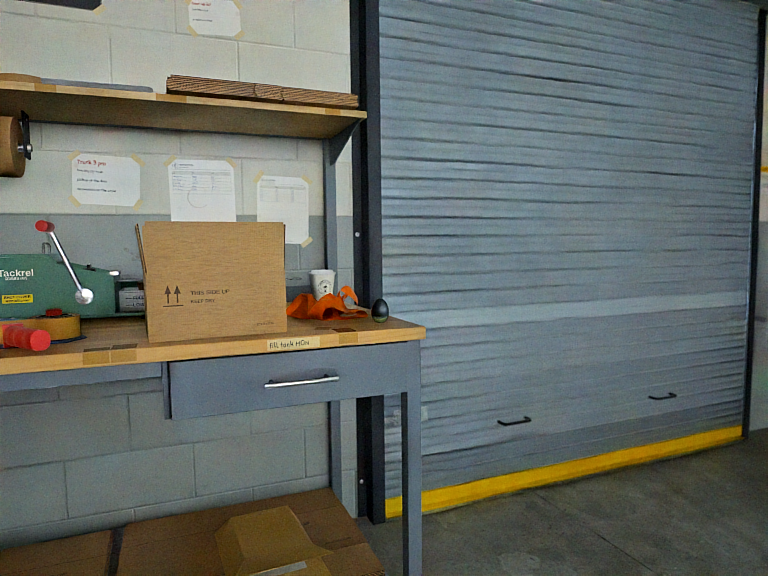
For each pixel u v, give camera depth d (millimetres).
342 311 1512
